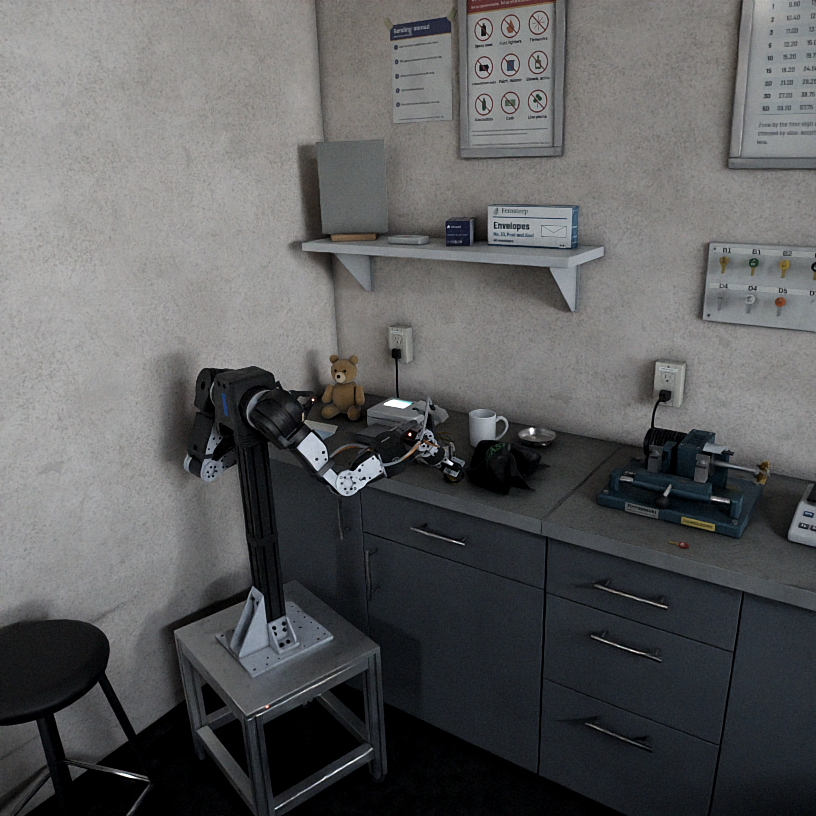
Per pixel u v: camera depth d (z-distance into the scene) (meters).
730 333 1.900
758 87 1.696
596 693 1.837
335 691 2.530
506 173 2.129
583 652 1.824
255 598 1.989
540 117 2.018
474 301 2.317
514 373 2.309
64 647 1.649
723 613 1.578
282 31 2.242
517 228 2.046
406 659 2.208
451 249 2.057
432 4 2.106
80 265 1.837
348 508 2.161
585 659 1.826
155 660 2.242
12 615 1.836
